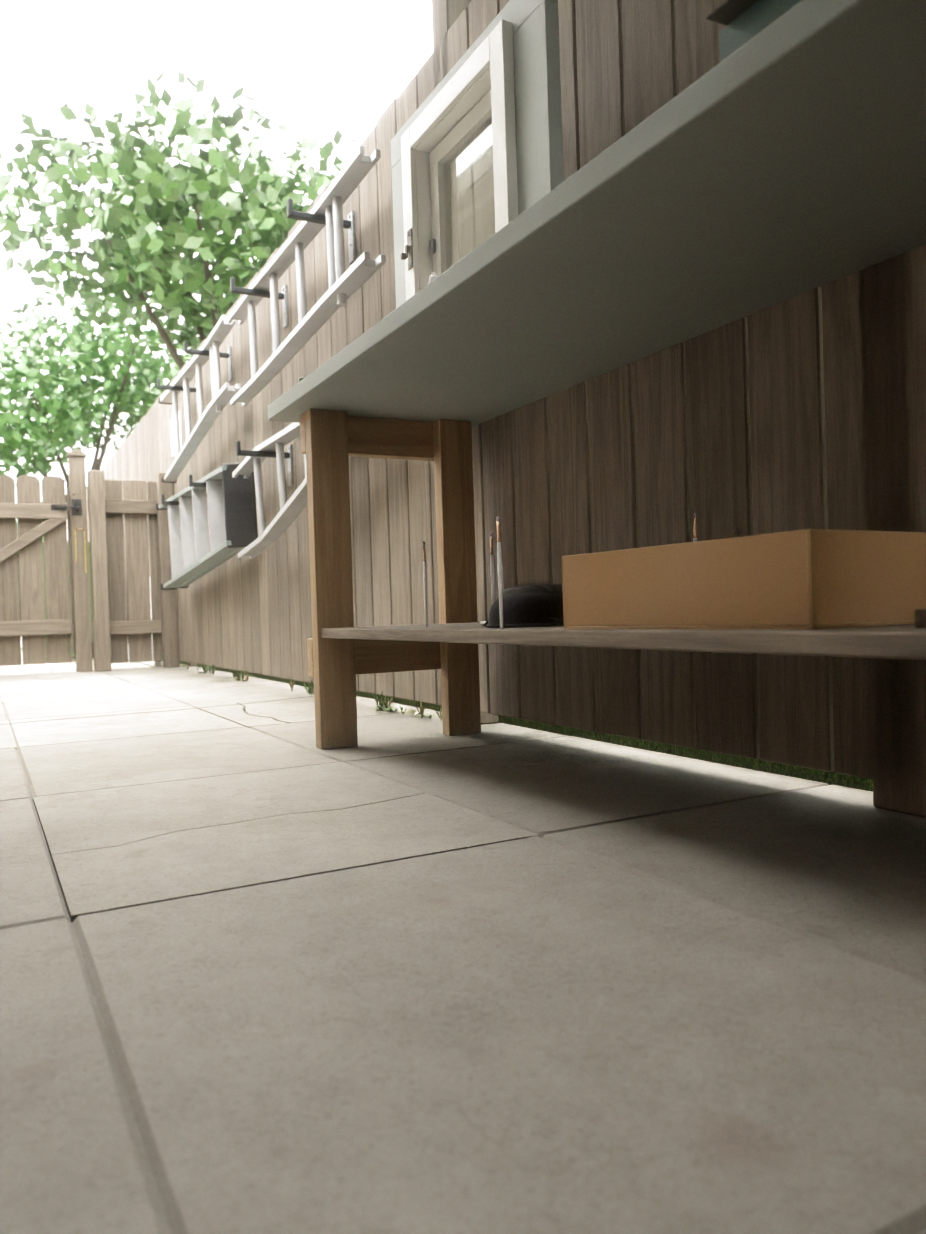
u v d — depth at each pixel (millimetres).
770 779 1515
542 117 1636
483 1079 577
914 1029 625
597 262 1208
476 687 2199
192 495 4463
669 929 832
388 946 812
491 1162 490
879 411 1257
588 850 1110
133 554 5686
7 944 848
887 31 734
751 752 1488
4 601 5323
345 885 999
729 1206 448
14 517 5316
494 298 1335
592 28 1794
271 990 725
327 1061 607
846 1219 436
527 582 2074
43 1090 581
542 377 1802
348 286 2693
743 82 802
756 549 946
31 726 2650
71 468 5451
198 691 3733
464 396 1941
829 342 1326
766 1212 443
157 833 1270
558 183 1629
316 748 2032
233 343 4297
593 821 1259
